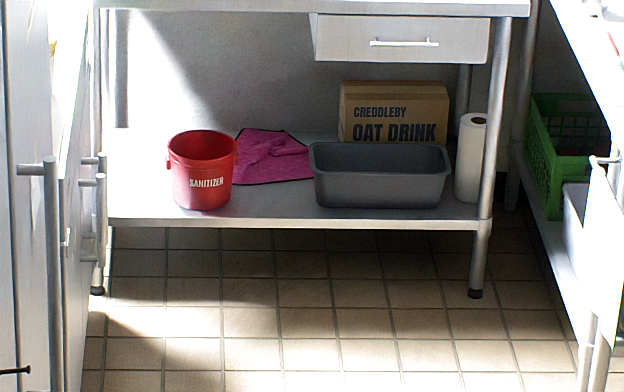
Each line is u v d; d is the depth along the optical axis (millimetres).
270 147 4931
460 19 4338
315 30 4391
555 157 4600
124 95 5046
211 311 4664
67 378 3662
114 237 4992
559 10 4326
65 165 3475
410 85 4892
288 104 5089
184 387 4348
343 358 4494
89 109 4324
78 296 3957
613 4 4339
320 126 5131
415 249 5004
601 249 3581
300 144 5005
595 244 3666
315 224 4636
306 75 5046
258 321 4631
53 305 2717
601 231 3630
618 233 3470
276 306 4705
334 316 4673
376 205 4682
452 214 4684
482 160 4591
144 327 4581
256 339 4558
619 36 4160
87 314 4348
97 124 4457
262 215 4632
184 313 4649
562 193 4839
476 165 4689
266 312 4672
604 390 4109
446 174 4630
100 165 3982
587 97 4958
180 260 4891
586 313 4290
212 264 4880
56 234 2657
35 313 2970
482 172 4599
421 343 4572
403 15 4332
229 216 4619
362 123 4830
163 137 5011
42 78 3056
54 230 2651
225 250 4955
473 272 4745
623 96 3860
